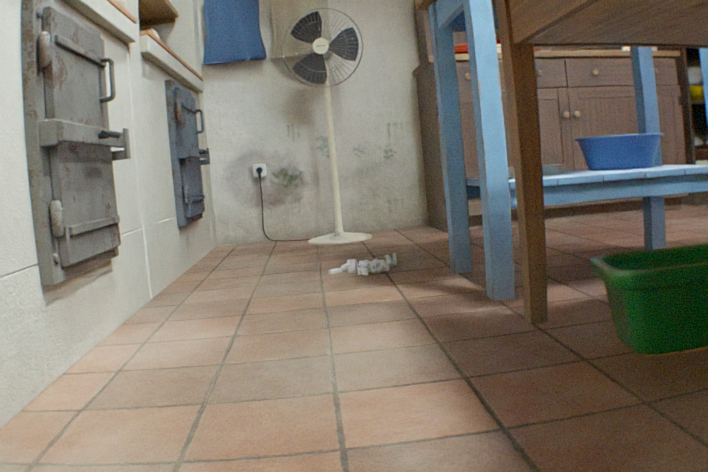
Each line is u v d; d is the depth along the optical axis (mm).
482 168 1549
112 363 1275
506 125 3044
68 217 1210
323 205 3508
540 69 3022
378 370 1112
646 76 1965
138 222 1922
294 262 2568
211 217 3360
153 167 2175
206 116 3424
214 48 3322
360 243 3011
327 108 3148
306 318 1564
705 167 1567
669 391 842
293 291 1939
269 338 1399
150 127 2170
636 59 1975
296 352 1271
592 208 3167
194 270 2583
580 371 986
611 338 1138
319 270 2305
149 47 2077
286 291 1949
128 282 1755
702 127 3601
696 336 987
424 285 1849
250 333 1458
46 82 1160
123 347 1404
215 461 785
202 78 3199
